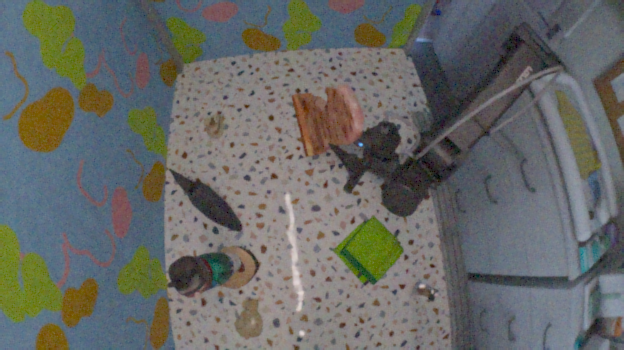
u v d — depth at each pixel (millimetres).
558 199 670
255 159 643
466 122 341
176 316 517
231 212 573
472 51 1453
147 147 530
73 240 269
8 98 141
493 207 1065
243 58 737
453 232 596
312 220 608
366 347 525
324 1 583
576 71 786
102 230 344
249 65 729
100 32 326
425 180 383
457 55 1636
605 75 592
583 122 738
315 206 618
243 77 715
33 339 127
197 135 654
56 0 185
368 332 536
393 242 585
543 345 653
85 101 313
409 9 618
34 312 150
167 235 573
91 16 288
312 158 653
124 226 412
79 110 299
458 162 357
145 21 487
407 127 696
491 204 1079
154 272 493
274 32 670
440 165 374
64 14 216
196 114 672
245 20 609
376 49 777
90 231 312
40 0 148
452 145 367
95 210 333
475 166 1182
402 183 372
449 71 1773
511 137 905
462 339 515
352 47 768
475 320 1242
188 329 511
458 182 1349
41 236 203
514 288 949
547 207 735
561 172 683
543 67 261
